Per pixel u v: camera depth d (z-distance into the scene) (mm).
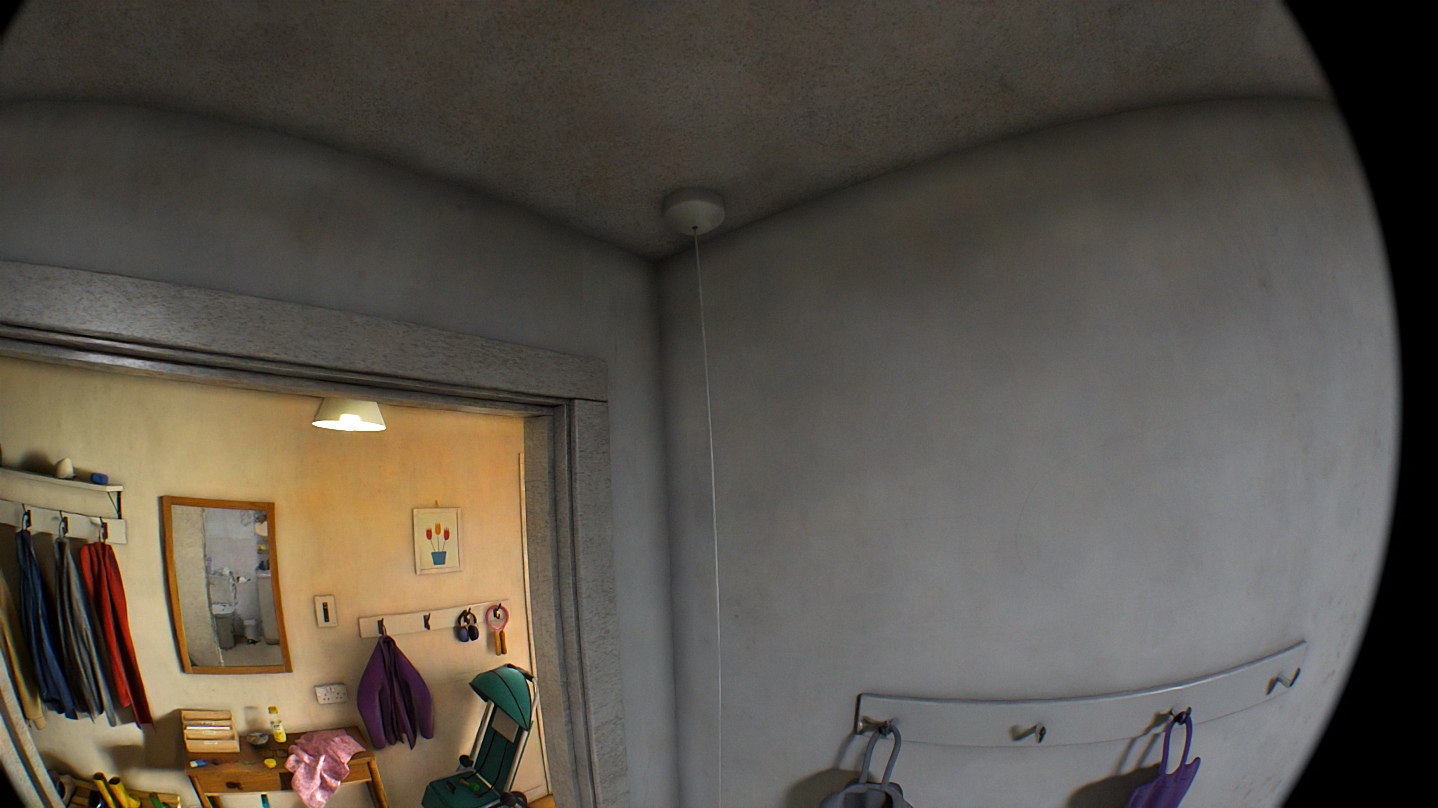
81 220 165
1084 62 237
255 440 1447
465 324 507
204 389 1290
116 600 765
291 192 357
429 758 1670
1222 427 212
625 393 683
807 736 500
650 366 732
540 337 585
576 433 589
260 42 218
